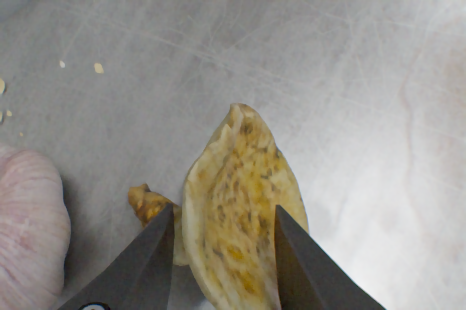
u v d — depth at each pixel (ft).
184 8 0.550
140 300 0.300
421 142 0.447
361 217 0.447
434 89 0.455
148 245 0.336
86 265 0.509
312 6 0.510
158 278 0.345
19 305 0.416
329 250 0.448
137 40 0.557
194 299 0.471
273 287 0.380
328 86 0.485
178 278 0.480
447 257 0.418
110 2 0.580
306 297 0.286
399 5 0.484
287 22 0.513
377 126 0.462
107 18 0.575
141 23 0.561
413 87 0.461
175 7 0.554
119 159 0.528
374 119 0.465
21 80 0.588
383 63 0.475
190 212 0.320
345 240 0.446
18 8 0.612
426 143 0.446
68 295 0.507
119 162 0.527
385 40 0.480
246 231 0.403
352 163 0.461
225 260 0.353
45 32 0.595
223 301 0.315
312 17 0.507
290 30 0.510
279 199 0.445
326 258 0.300
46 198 0.443
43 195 0.442
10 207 0.415
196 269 0.314
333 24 0.499
